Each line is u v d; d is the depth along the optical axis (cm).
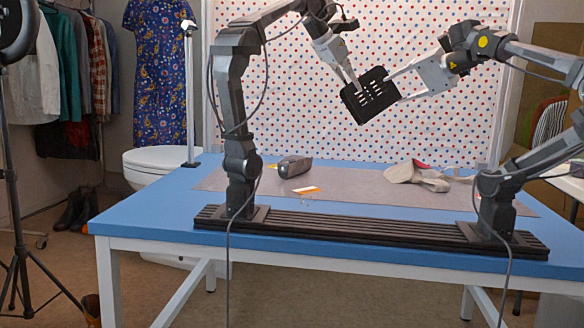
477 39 90.2
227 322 94.3
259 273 215.8
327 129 174.8
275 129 177.8
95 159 270.1
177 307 149.6
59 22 232.9
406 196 128.9
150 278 206.5
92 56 262.2
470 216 113.7
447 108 166.3
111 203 310.9
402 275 92.6
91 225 99.3
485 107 164.2
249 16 91.1
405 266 92.0
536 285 89.0
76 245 239.3
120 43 288.0
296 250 93.6
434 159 171.7
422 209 117.8
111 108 287.7
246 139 92.1
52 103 217.7
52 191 296.4
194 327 169.8
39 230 257.7
